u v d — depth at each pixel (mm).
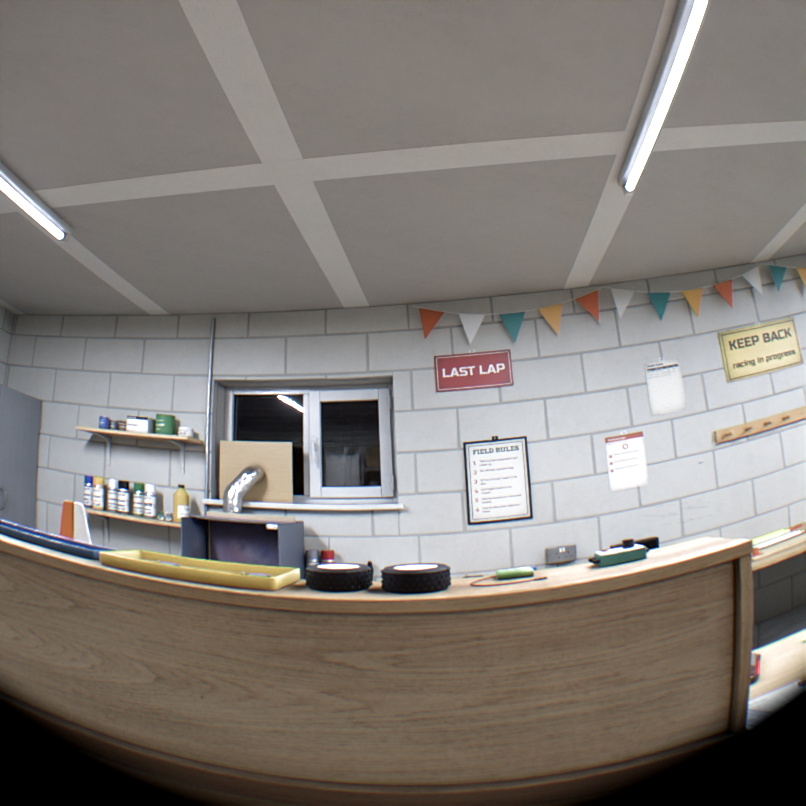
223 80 1538
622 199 2214
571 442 2647
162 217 2203
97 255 2508
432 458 2699
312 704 473
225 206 2145
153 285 2837
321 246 2470
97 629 526
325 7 1335
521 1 1333
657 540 2206
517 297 3085
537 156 1928
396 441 2763
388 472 2820
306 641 522
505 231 2414
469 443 2705
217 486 2787
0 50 1326
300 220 2260
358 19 1375
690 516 2329
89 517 2626
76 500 2682
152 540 2556
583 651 479
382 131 1781
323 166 1935
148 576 564
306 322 3148
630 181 1968
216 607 549
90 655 503
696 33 1405
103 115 1627
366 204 2171
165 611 546
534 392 2810
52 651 500
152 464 2789
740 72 1539
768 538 1977
